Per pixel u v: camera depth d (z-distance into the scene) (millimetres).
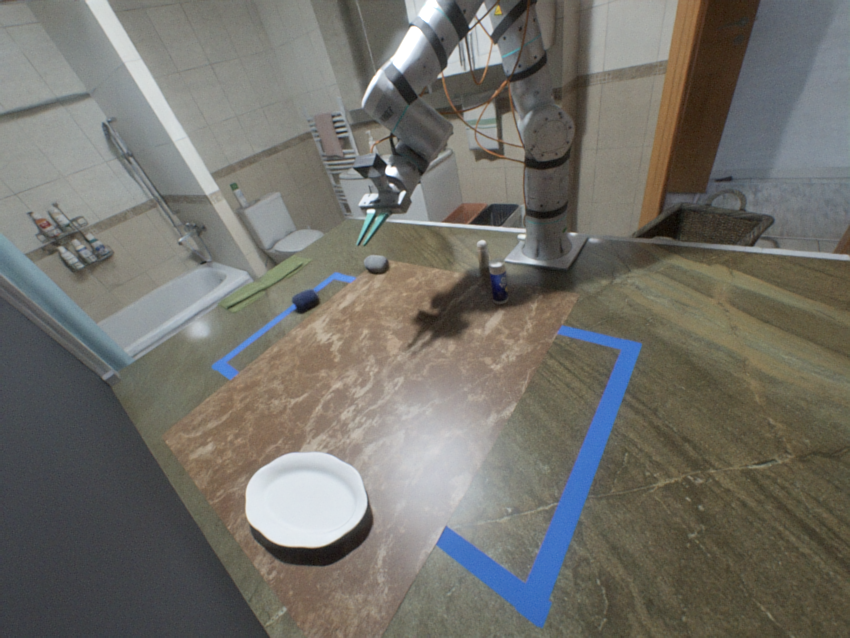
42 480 377
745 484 516
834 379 599
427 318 1026
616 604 451
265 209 2876
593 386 711
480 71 1977
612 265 1002
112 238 2285
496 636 457
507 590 491
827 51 2123
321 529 613
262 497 687
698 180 2662
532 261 1098
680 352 721
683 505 516
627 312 846
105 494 474
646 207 2123
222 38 2502
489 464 640
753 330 717
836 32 2060
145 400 1065
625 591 459
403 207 806
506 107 2016
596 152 2109
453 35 722
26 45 1816
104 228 2242
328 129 2835
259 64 2738
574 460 607
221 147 2668
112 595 314
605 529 518
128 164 2261
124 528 437
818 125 2334
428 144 793
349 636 494
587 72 1890
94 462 534
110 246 2287
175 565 466
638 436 611
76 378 884
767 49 2261
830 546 440
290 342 1108
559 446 633
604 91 1898
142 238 2413
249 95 2735
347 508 632
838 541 442
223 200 2018
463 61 1710
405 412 779
